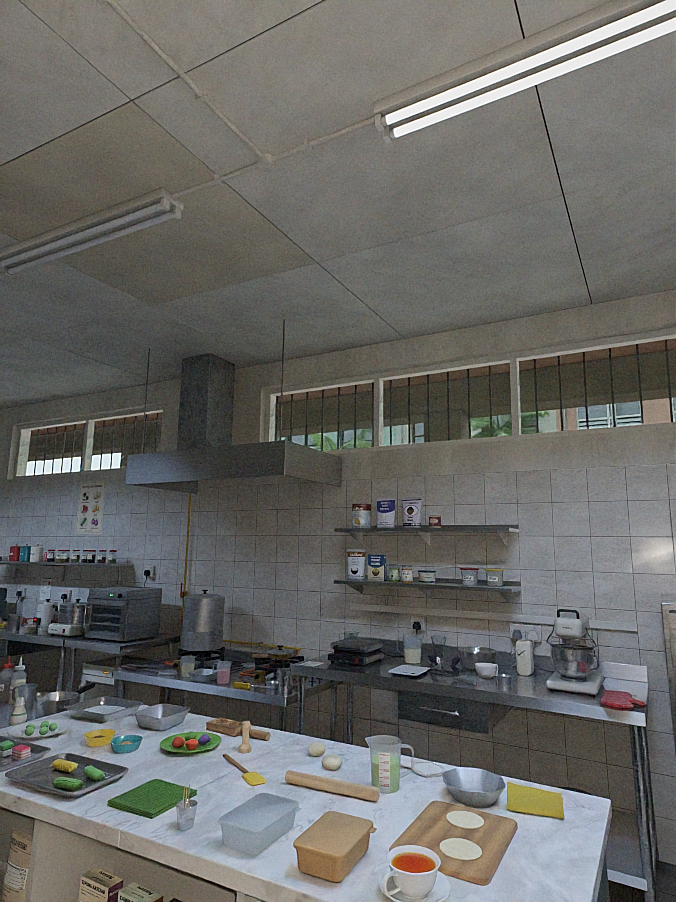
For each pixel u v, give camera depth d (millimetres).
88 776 1667
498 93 1829
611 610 3202
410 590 3779
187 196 2490
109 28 1717
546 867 1242
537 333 3633
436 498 3788
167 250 2938
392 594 3835
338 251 2915
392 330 3936
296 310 3633
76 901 1633
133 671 3956
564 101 1955
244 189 2434
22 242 2876
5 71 1882
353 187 2408
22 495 5962
